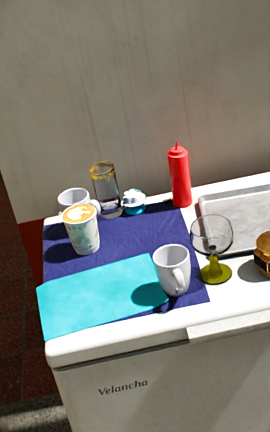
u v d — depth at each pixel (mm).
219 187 1956
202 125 1977
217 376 1624
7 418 2480
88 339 1513
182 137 1988
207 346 1566
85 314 1581
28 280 3146
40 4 1723
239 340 1572
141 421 1666
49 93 1852
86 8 1746
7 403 2543
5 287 3127
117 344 1513
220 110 1961
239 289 1580
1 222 3596
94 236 1752
